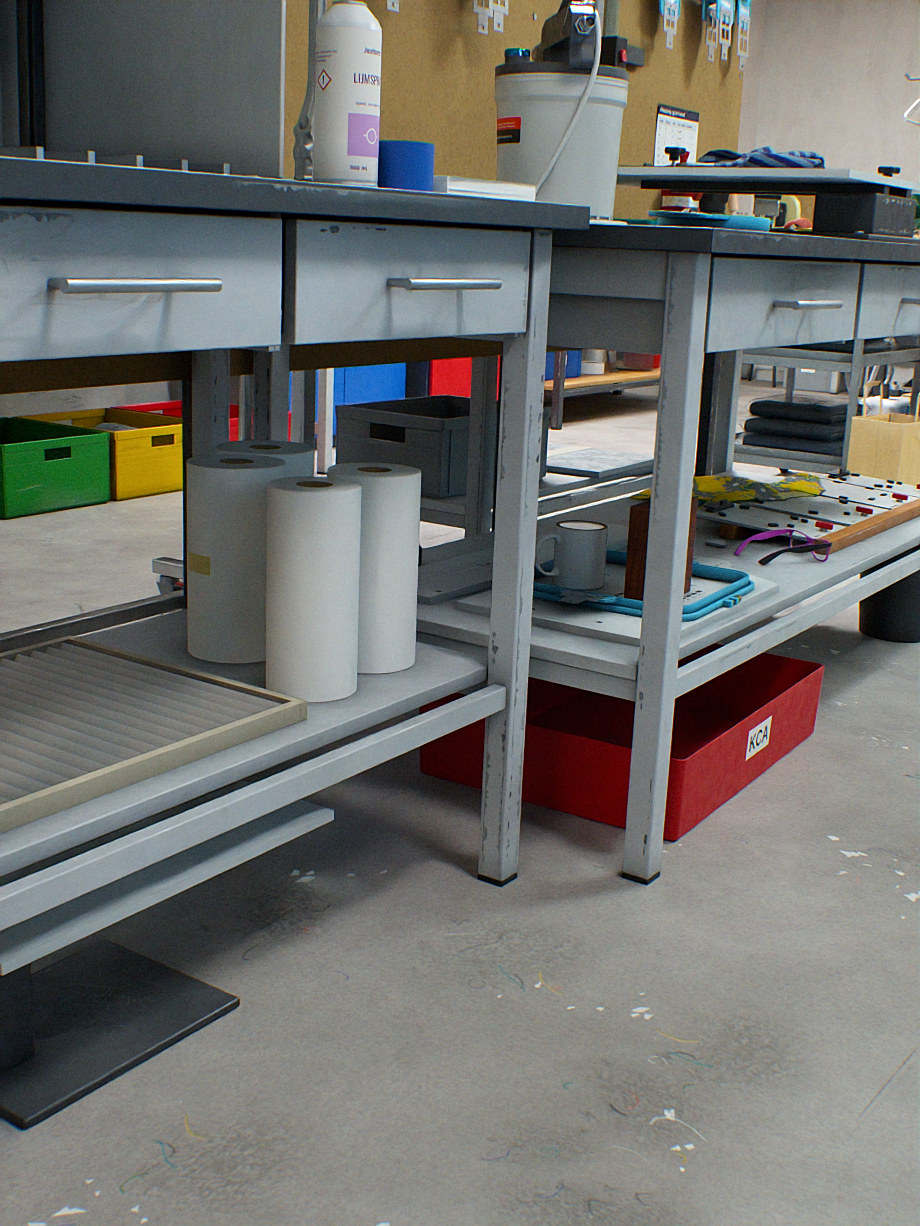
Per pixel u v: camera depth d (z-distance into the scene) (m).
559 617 2.053
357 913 1.807
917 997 1.651
